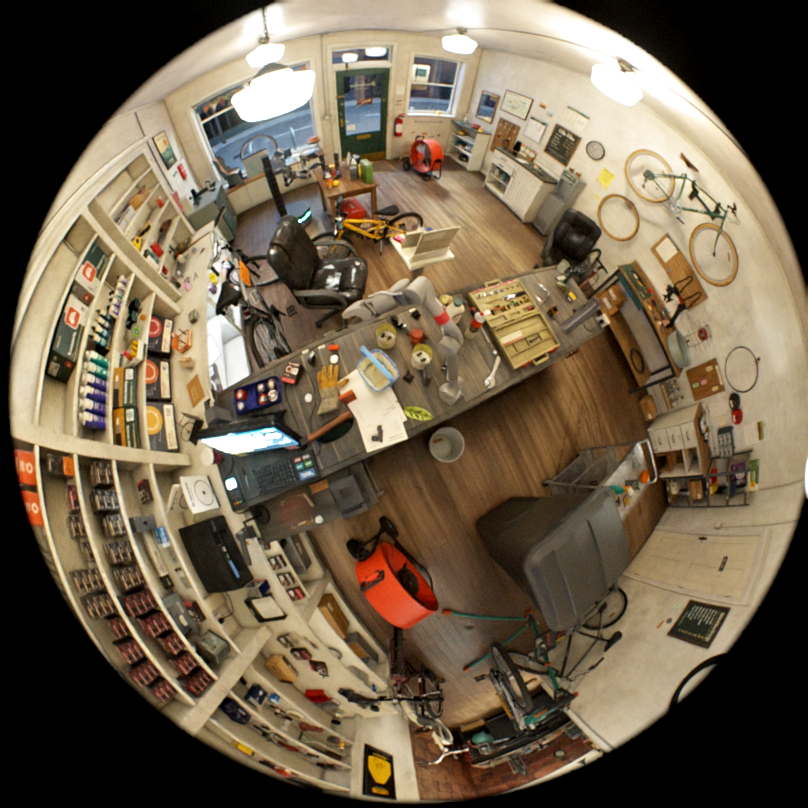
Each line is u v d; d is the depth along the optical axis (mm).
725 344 972
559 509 1069
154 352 1019
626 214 1637
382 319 1313
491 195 3175
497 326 1323
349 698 608
